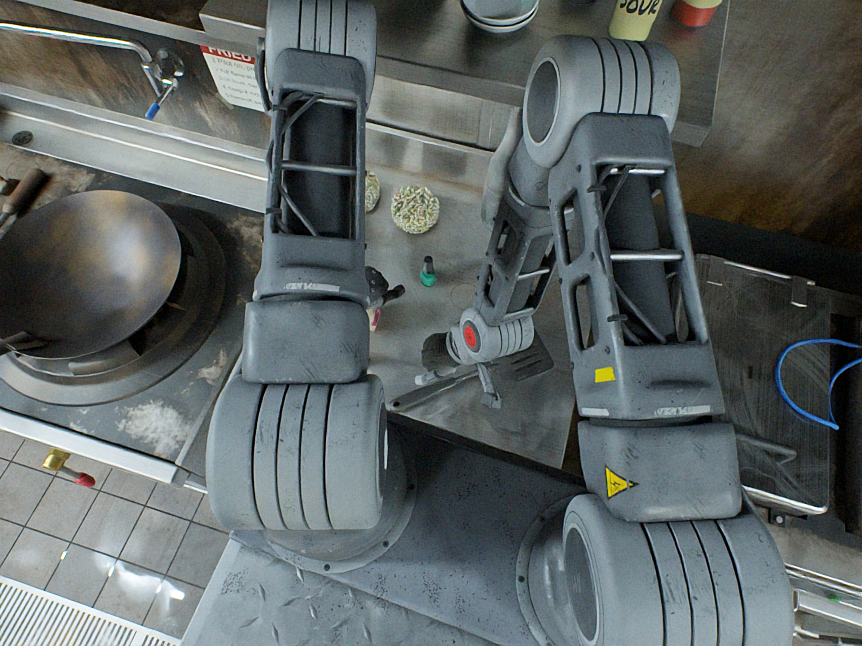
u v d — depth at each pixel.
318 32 0.484
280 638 0.544
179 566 1.616
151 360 1.058
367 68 0.500
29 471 1.728
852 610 0.979
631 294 0.398
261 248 1.186
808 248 1.090
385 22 0.670
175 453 1.002
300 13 0.488
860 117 0.835
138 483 1.714
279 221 0.432
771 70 0.812
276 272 0.413
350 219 0.521
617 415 0.371
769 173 0.963
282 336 0.403
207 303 1.118
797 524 0.875
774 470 0.854
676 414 0.361
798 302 0.972
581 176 0.412
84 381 1.035
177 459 0.978
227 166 1.349
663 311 0.398
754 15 0.755
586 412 0.400
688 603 0.338
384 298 0.876
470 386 1.005
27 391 1.043
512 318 0.668
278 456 0.374
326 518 0.391
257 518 0.391
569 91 0.413
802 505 0.834
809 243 1.078
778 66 0.804
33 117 1.418
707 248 1.172
